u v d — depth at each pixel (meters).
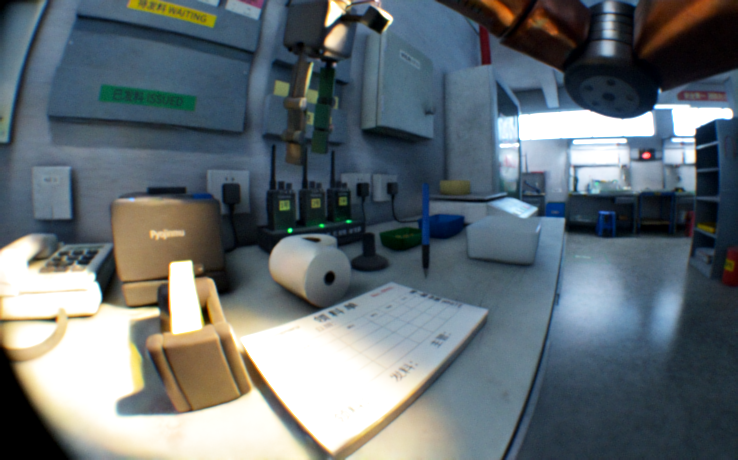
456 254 0.464
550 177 5.277
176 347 0.071
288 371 0.120
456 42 1.360
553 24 0.173
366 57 0.734
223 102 0.383
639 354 0.885
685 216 3.337
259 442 0.065
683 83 0.126
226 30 0.362
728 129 1.275
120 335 0.083
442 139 1.188
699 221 1.828
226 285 0.229
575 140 4.692
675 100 3.552
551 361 1.068
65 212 0.116
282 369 0.120
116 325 0.090
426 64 0.901
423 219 0.338
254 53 0.443
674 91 3.049
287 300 0.246
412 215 0.976
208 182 0.356
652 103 0.161
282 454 0.063
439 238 0.595
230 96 0.394
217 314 0.137
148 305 0.144
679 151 3.565
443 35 1.220
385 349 0.160
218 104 0.374
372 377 0.128
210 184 0.355
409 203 0.959
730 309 0.802
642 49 0.131
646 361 0.806
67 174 0.122
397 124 0.756
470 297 0.280
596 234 3.969
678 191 3.221
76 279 0.071
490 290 0.297
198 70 0.336
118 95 0.198
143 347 0.089
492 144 1.078
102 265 0.129
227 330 0.100
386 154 0.847
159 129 0.287
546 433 0.593
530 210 0.776
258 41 0.446
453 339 0.175
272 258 0.256
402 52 0.772
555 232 0.612
